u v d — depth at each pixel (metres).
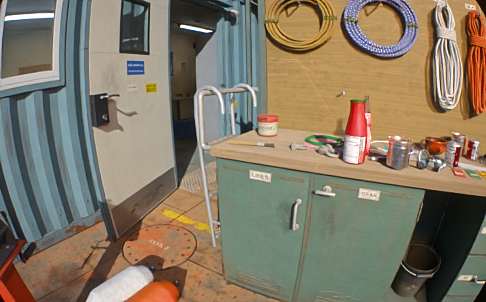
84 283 1.108
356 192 0.758
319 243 0.873
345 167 0.739
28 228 1.210
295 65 1.203
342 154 0.860
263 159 0.887
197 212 2.059
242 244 1.073
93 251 1.426
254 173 0.944
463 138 0.729
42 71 1.240
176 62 5.480
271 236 0.979
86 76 1.236
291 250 0.946
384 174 0.675
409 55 0.888
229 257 1.140
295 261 0.949
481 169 0.600
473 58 0.658
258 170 0.934
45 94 1.296
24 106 1.171
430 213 0.984
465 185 0.521
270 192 0.931
